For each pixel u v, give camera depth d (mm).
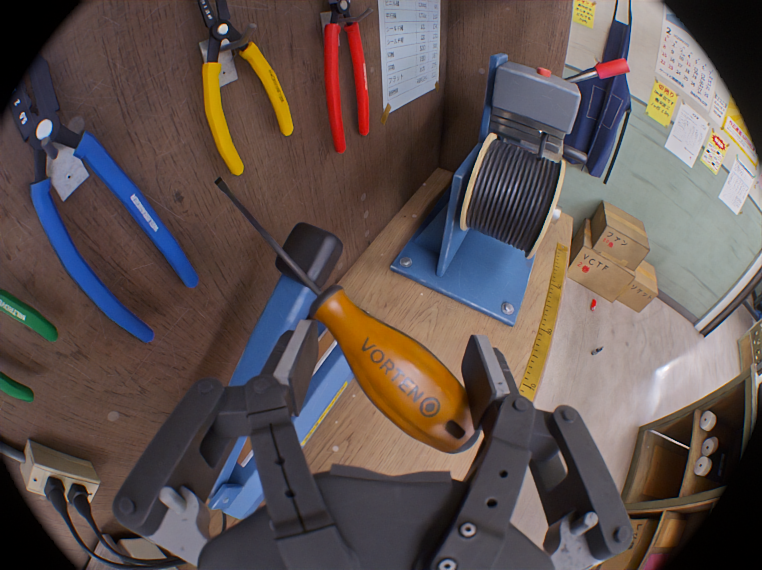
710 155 496
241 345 313
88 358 137
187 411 68
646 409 886
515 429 71
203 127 163
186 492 50
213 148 181
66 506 66
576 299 1314
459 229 408
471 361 114
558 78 240
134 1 54
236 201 136
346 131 311
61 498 66
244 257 265
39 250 83
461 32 366
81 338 129
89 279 113
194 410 69
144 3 62
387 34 266
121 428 176
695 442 411
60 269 103
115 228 136
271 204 267
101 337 147
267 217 270
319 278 229
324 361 339
